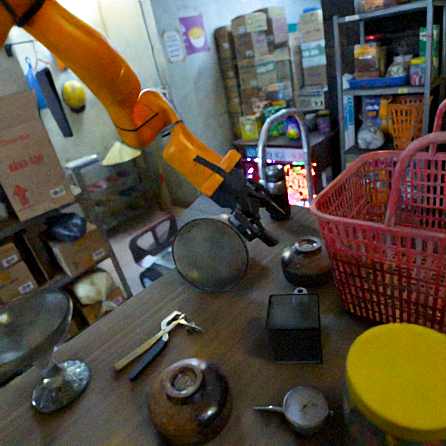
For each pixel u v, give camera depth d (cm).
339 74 151.6
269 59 339.8
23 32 259.1
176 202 369.8
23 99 143.2
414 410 25.0
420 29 137.1
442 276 58.1
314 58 375.8
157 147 332.9
